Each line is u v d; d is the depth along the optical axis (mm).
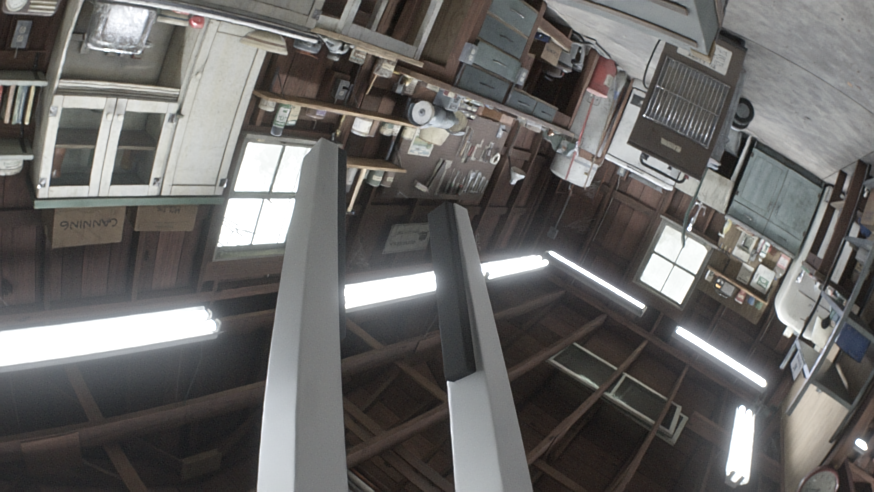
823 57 1430
